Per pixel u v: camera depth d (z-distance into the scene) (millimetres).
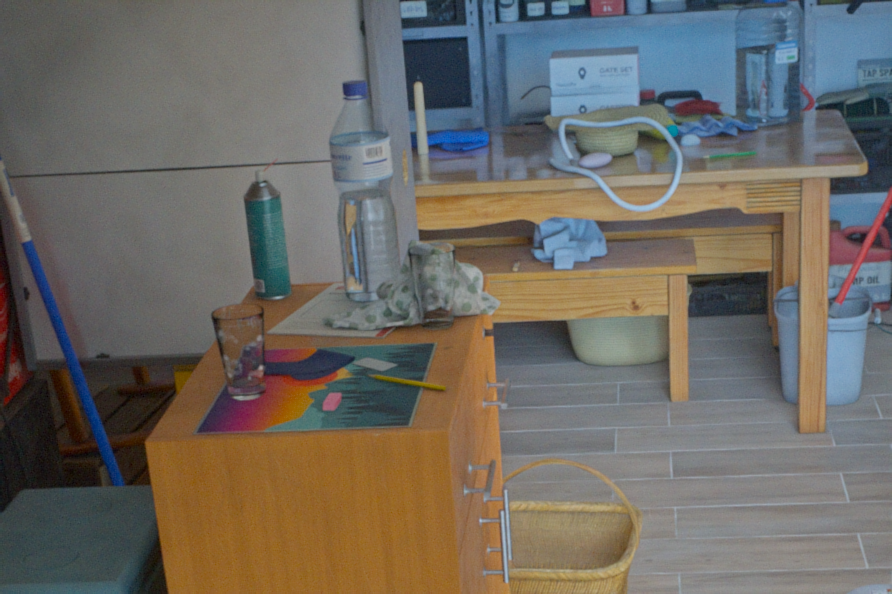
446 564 2595
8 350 3555
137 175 3445
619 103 5188
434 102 5873
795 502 4547
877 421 5031
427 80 5844
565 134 5212
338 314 3011
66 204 3488
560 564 4189
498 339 5960
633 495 4660
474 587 2821
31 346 3601
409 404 2617
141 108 3397
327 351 2829
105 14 3329
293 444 2534
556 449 5000
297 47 3326
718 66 6128
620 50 5207
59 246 3526
